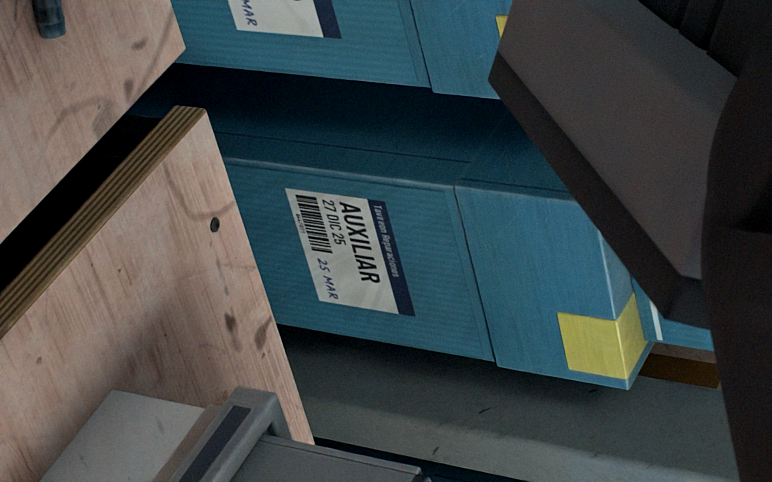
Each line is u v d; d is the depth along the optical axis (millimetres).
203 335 831
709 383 1008
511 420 917
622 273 834
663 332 856
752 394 50
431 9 770
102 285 762
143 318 790
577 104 76
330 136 886
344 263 899
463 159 846
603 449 887
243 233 849
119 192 772
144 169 782
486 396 935
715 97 64
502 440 911
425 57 789
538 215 816
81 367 757
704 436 879
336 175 863
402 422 939
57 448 750
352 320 924
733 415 51
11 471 727
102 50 743
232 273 845
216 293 836
